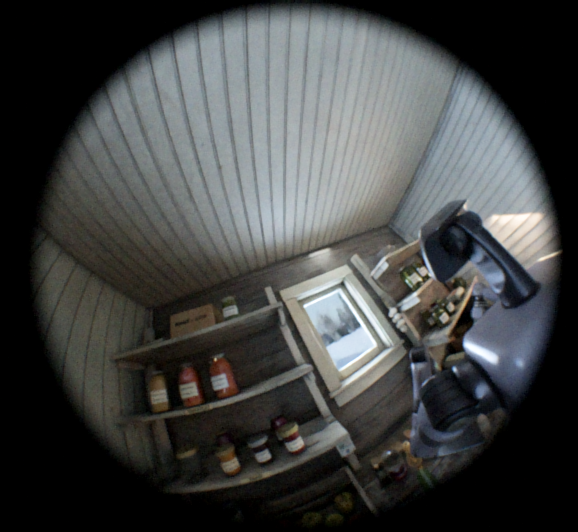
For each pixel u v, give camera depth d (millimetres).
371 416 496
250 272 1022
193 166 395
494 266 131
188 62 145
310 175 656
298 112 398
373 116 488
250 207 648
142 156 272
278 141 466
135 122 191
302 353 717
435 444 122
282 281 994
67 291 221
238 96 285
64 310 192
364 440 419
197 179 437
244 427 458
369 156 691
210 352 674
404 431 341
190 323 517
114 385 282
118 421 188
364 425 470
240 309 850
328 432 340
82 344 225
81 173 165
